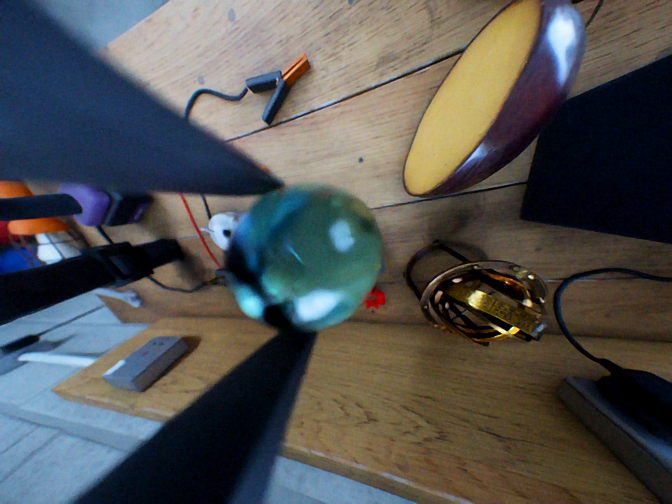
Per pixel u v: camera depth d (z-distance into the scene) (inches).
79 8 40.24
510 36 4.14
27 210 10.00
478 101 4.65
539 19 3.58
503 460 6.52
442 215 9.19
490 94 4.32
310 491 7.65
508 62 4.04
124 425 11.77
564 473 6.15
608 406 6.40
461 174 4.97
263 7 7.57
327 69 7.85
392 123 8.09
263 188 2.25
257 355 2.47
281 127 9.25
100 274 9.81
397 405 8.39
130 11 38.08
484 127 4.29
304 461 8.05
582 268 8.85
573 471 6.17
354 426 7.96
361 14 6.99
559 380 8.43
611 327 9.74
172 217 13.87
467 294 6.37
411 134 8.09
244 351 13.25
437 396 8.48
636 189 5.09
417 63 7.15
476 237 9.28
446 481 6.28
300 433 8.09
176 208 13.37
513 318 5.60
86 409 13.45
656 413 5.77
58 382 16.72
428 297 7.70
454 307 8.81
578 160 6.13
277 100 8.32
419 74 7.27
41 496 9.52
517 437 6.97
